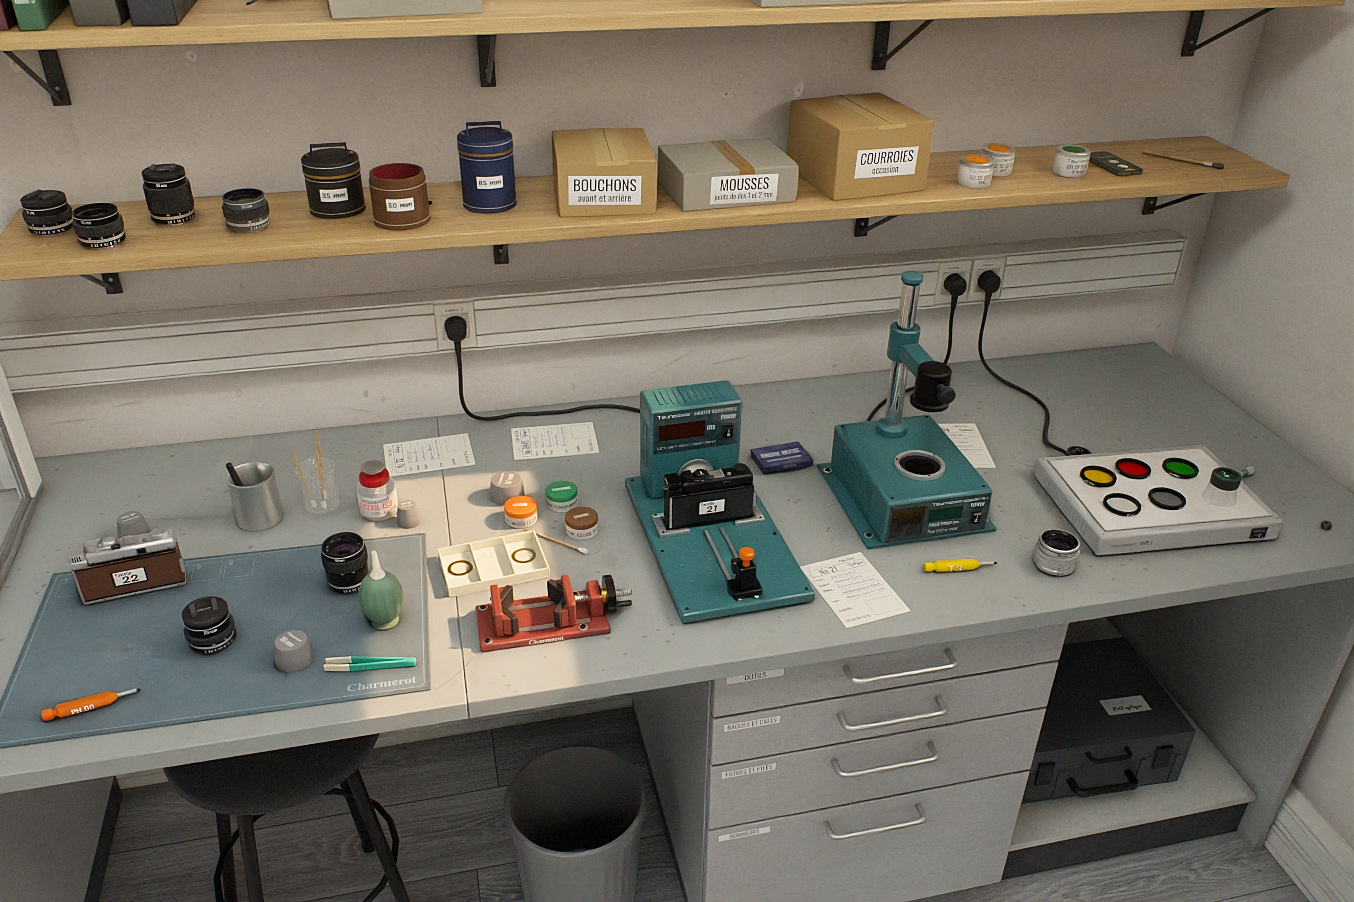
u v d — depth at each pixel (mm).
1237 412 2123
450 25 1491
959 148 2029
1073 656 2305
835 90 1916
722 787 1703
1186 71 2056
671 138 1892
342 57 1703
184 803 2268
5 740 1377
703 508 1725
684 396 1757
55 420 1896
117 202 1728
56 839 1880
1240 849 2219
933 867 1948
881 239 2090
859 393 2159
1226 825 2236
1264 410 2152
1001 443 2013
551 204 1755
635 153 1707
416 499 1833
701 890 1859
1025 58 1968
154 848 2176
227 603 1601
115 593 1595
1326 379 1993
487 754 2392
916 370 1712
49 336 1770
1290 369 2075
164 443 1965
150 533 1599
